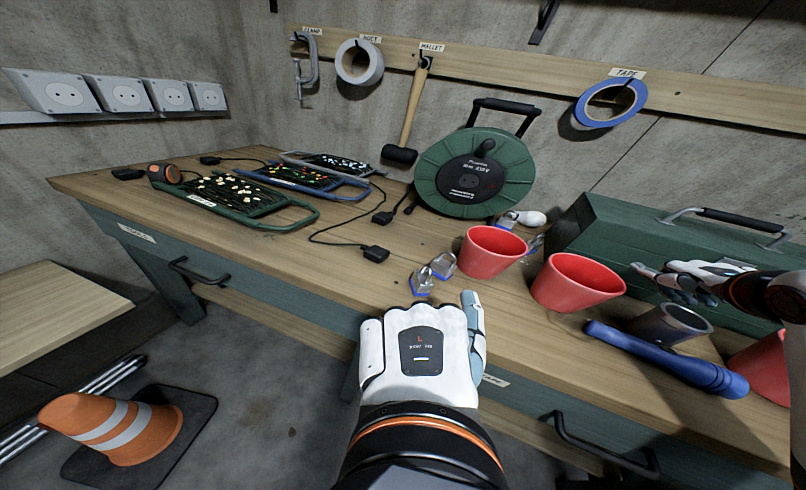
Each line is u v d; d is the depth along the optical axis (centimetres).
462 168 54.1
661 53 48.7
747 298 22.5
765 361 33.3
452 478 7.6
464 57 58.5
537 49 54.7
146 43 58.6
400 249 51.4
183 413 80.8
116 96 55.0
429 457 8.2
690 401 31.9
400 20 60.2
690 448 32.2
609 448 39.6
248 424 82.3
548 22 51.3
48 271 58.2
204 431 79.2
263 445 78.4
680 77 48.4
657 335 37.1
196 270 57.7
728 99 47.9
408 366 14.5
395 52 62.9
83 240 66.1
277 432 81.7
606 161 62.6
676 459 34.8
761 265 37.6
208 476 71.0
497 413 77.9
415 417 9.8
